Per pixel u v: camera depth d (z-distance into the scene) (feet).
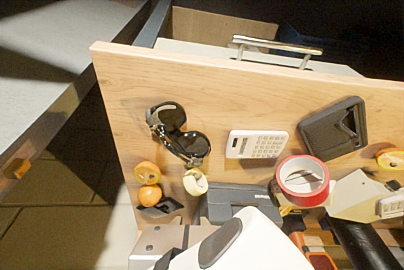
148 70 0.787
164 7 1.889
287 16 3.243
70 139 2.852
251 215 0.333
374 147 1.269
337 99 0.961
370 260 1.573
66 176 2.416
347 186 1.478
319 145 1.127
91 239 1.963
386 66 4.058
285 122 1.051
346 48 2.976
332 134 1.064
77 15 1.600
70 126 3.040
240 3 3.064
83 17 1.606
